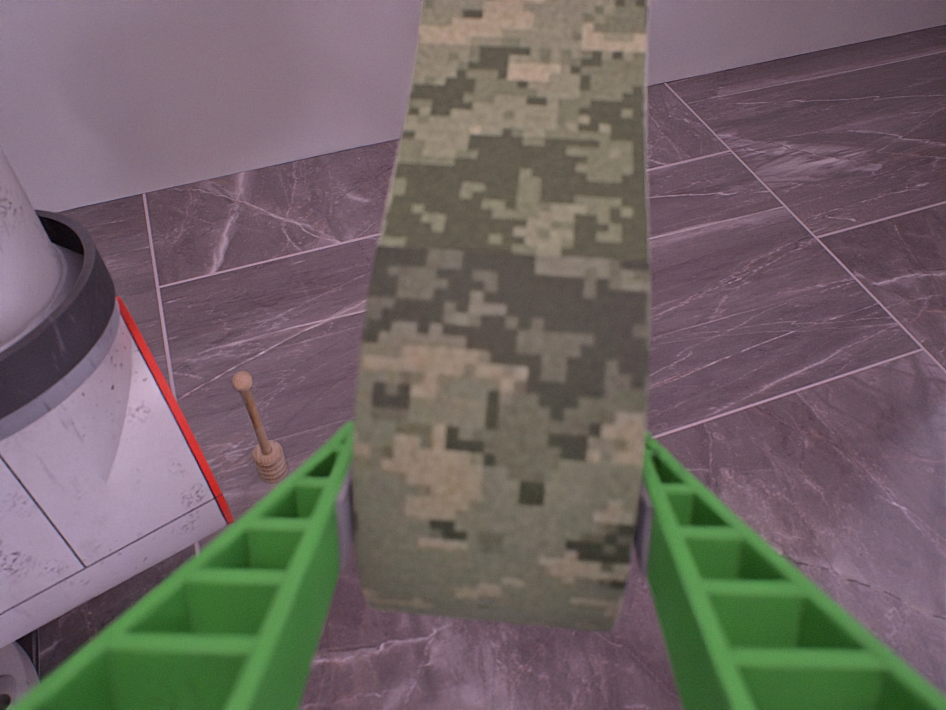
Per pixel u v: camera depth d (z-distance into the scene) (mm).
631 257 144
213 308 672
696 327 657
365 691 467
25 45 641
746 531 125
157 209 758
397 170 158
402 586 152
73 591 317
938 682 469
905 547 526
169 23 669
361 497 141
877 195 770
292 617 107
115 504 308
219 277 697
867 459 572
